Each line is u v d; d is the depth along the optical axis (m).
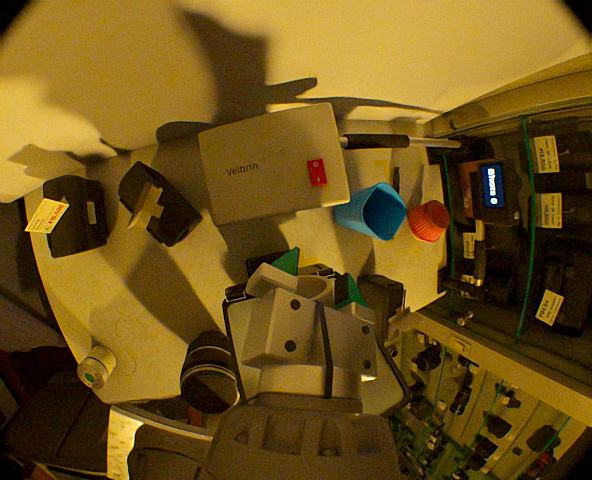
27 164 0.136
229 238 0.305
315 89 0.227
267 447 0.066
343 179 0.216
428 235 0.346
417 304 0.438
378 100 0.272
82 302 0.243
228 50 0.134
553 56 0.092
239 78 0.177
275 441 0.067
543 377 0.259
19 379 0.813
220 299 0.312
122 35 0.078
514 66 0.142
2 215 0.161
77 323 0.241
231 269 0.311
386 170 0.368
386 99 0.270
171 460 0.346
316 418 0.072
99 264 0.249
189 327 0.302
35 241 0.203
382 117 0.339
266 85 0.201
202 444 0.392
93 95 0.117
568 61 0.097
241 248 0.312
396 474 0.060
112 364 0.251
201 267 0.298
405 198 0.389
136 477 0.270
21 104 0.069
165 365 0.295
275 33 0.126
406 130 0.373
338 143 0.209
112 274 0.257
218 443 0.072
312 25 0.122
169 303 0.289
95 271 0.247
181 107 0.196
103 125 0.164
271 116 0.206
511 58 0.129
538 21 0.059
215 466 0.061
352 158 0.345
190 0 0.075
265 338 0.105
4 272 0.158
